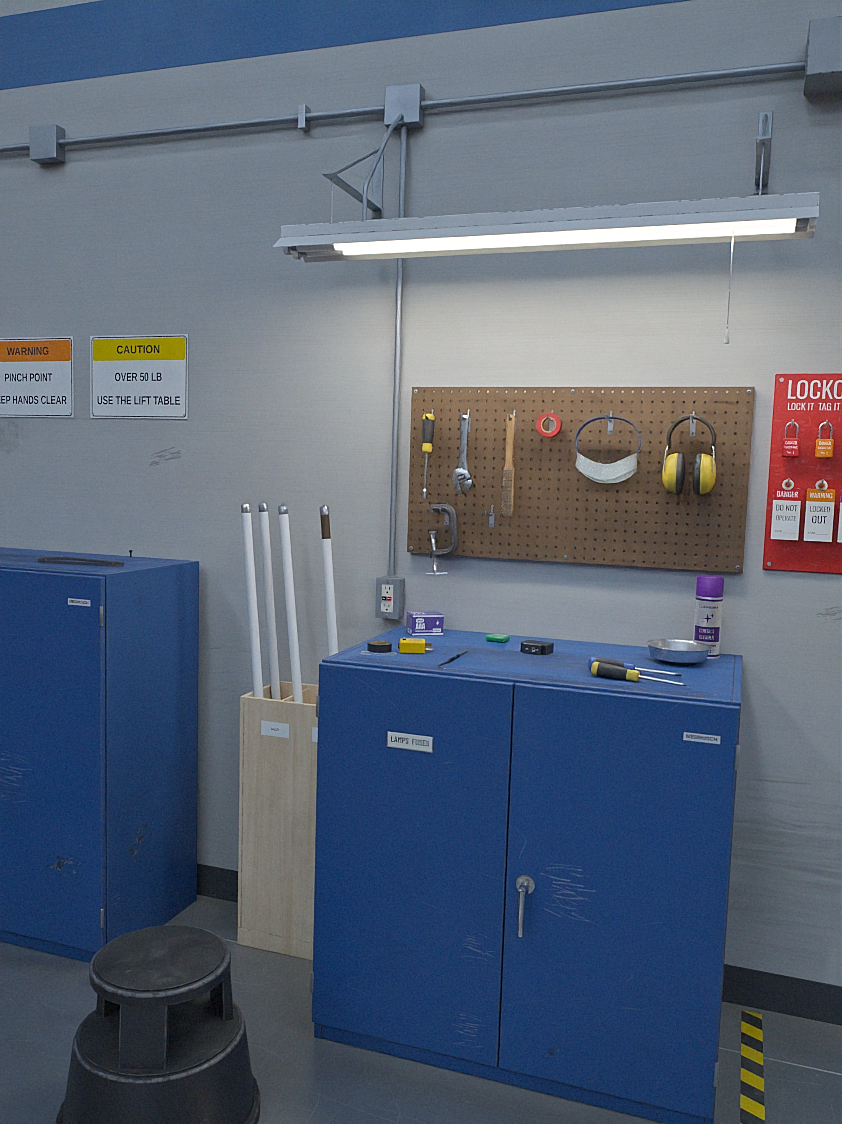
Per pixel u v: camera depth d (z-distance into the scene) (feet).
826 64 6.878
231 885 9.610
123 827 8.380
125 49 9.239
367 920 7.057
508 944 6.699
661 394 7.751
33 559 8.958
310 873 8.453
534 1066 6.709
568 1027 6.601
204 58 8.964
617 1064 6.505
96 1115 5.840
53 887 8.326
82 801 8.142
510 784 6.599
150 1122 5.793
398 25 8.312
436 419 8.410
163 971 6.095
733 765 6.083
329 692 7.005
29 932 8.460
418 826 6.855
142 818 8.645
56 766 8.204
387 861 6.961
